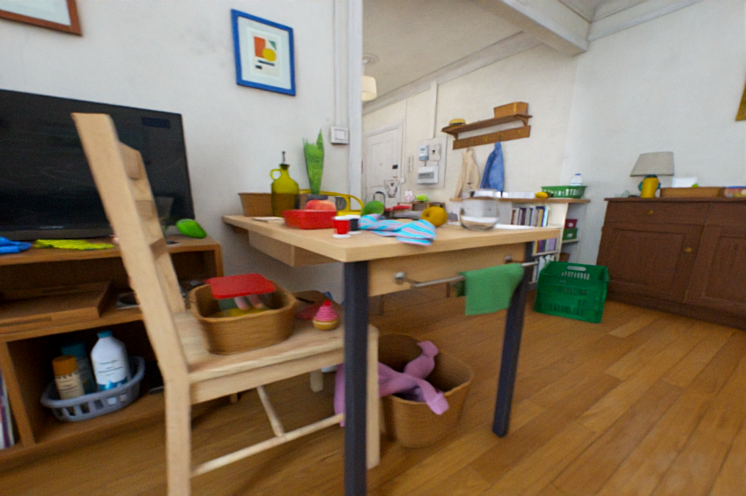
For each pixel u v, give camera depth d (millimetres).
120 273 1131
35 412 839
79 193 916
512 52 3040
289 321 686
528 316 1925
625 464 840
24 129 831
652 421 1007
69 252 780
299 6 1303
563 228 2545
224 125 1241
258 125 1309
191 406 1031
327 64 1416
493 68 3239
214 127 1223
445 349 1486
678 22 2104
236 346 630
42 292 1026
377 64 3551
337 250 469
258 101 1291
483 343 1552
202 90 1177
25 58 923
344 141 1505
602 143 2539
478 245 616
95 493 745
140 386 1072
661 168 2076
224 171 1274
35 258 738
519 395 1137
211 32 1157
